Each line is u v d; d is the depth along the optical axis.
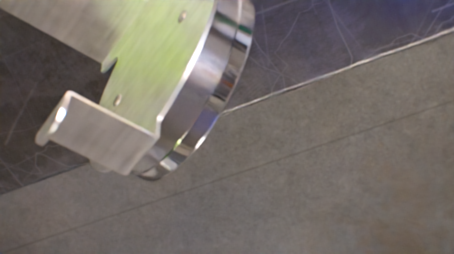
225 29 0.154
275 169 1.465
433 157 1.457
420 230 1.588
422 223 1.574
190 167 1.456
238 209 1.533
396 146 1.436
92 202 1.509
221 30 0.153
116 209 1.523
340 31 0.205
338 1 0.200
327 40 0.207
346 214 1.551
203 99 0.151
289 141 1.421
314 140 1.421
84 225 1.551
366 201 1.528
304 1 0.199
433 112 1.385
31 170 0.235
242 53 0.154
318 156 1.447
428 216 1.561
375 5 0.201
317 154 1.443
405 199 1.528
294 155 1.443
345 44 0.208
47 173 0.236
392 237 1.599
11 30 0.202
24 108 0.219
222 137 1.410
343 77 1.329
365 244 1.611
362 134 1.414
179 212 1.534
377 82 1.338
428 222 1.573
